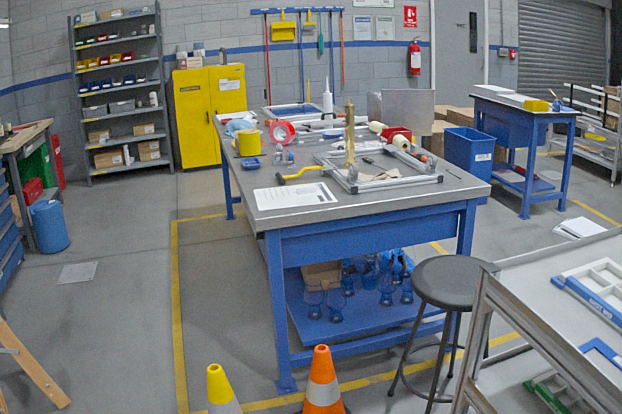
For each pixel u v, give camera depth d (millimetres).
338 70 5265
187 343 2190
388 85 5503
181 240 3299
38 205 3100
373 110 3562
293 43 5000
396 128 2359
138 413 1721
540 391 995
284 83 5157
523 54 5903
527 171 3253
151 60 4302
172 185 4479
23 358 1532
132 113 4453
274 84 5130
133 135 4726
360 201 1610
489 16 5483
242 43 4848
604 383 607
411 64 5335
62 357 2032
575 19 5940
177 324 2340
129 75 4554
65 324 2303
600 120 4251
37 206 3034
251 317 2396
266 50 4888
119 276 2821
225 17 4680
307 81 4953
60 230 3141
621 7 5987
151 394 1837
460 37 5452
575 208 3525
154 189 4397
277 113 3248
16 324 2268
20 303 2482
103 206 4033
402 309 2033
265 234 1584
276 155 2066
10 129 3096
